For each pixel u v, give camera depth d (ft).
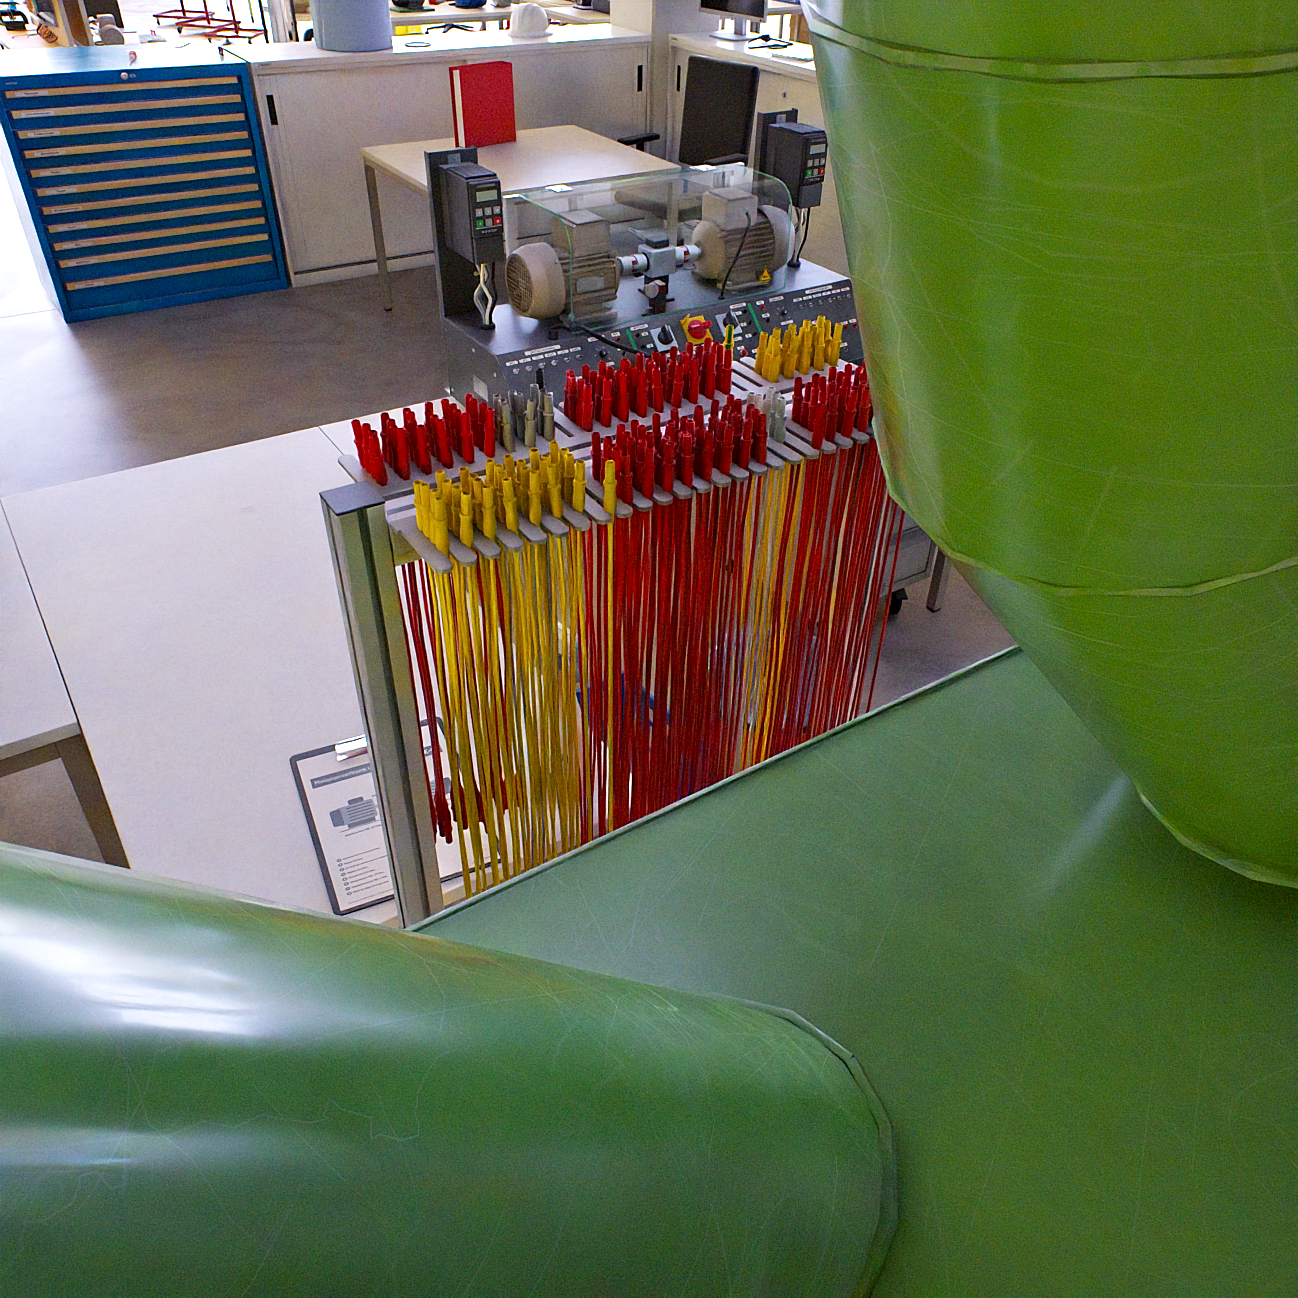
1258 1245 1.349
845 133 0.784
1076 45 0.600
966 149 0.680
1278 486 0.794
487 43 17.562
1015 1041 1.566
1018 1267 1.319
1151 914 1.759
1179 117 0.605
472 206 7.128
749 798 1.950
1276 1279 1.318
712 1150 1.090
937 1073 1.522
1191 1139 1.455
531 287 7.552
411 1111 0.787
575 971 1.218
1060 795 1.975
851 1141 1.359
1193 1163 1.429
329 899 4.461
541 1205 0.859
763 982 1.636
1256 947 1.712
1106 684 1.148
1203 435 0.763
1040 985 1.644
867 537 3.830
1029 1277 1.311
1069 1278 1.311
